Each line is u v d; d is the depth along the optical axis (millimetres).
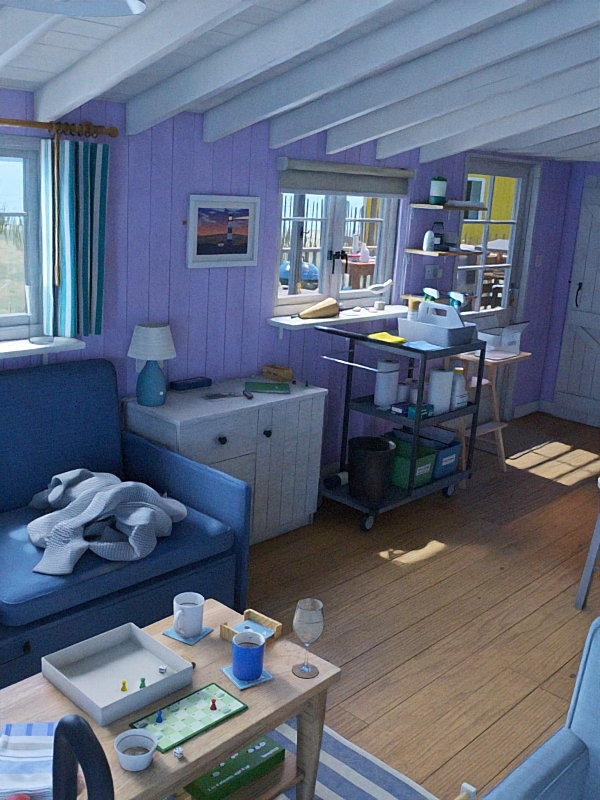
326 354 4123
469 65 3088
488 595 3508
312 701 2095
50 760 1693
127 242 3405
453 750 2517
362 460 4007
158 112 3123
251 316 4018
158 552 2732
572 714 1695
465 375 4702
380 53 2874
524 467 5180
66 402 3151
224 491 3006
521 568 3780
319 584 3510
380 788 2329
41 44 2569
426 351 4060
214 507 3059
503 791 1507
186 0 2342
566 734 1679
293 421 3812
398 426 5162
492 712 2715
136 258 3453
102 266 3141
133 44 2534
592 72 3567
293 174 3988
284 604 3326
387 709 2698
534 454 5452
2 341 3112
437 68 3184
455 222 5126
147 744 1761
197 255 3681
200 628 2217
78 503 2700
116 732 1818
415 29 2763
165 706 1911
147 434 3468
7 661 2323
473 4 2603
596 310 6037
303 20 2574
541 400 6514
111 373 3315
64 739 886
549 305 6309
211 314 3828
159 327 3499
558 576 3724
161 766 1722
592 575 3394
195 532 2875
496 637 3181
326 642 3071
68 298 3074
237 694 1983
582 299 6094
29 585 2435
